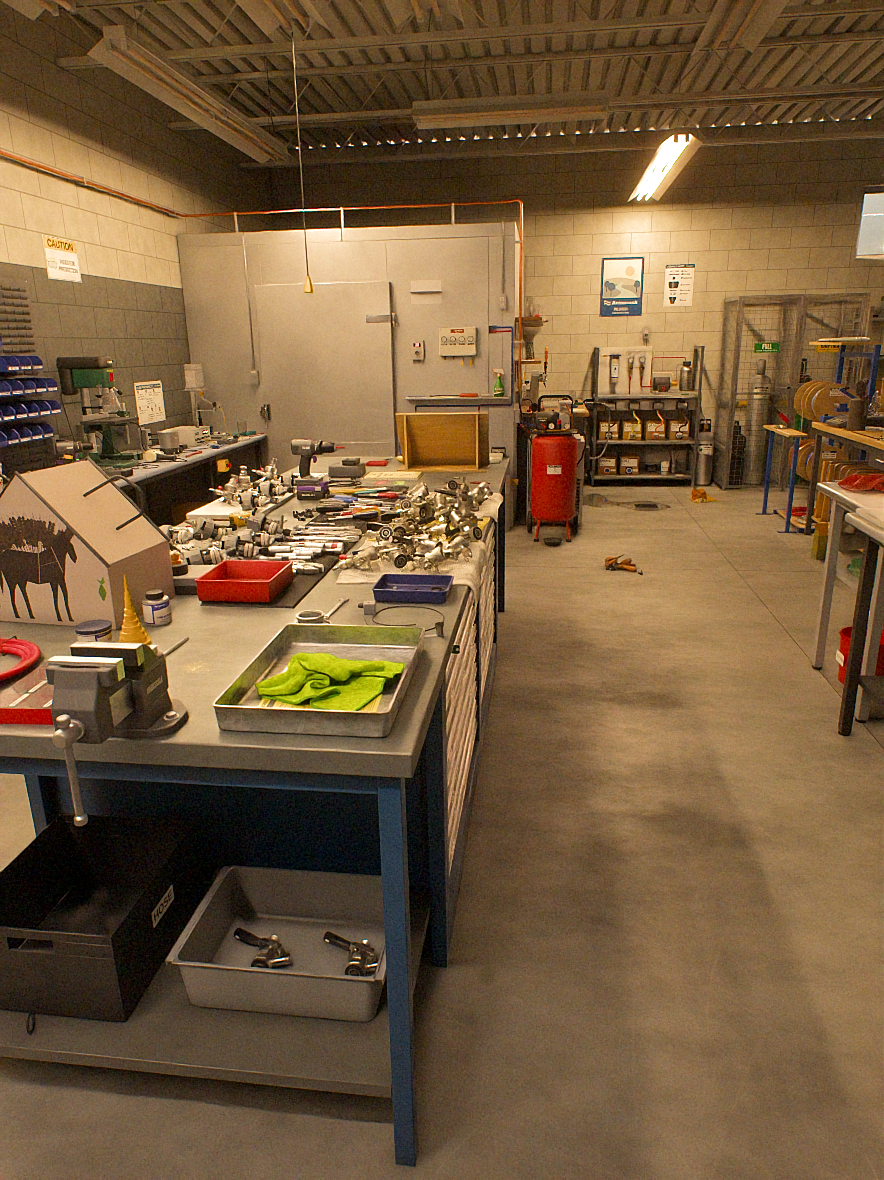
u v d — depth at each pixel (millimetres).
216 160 7210
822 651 3749
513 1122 1610
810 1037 1793
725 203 8086
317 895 1885
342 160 7568
